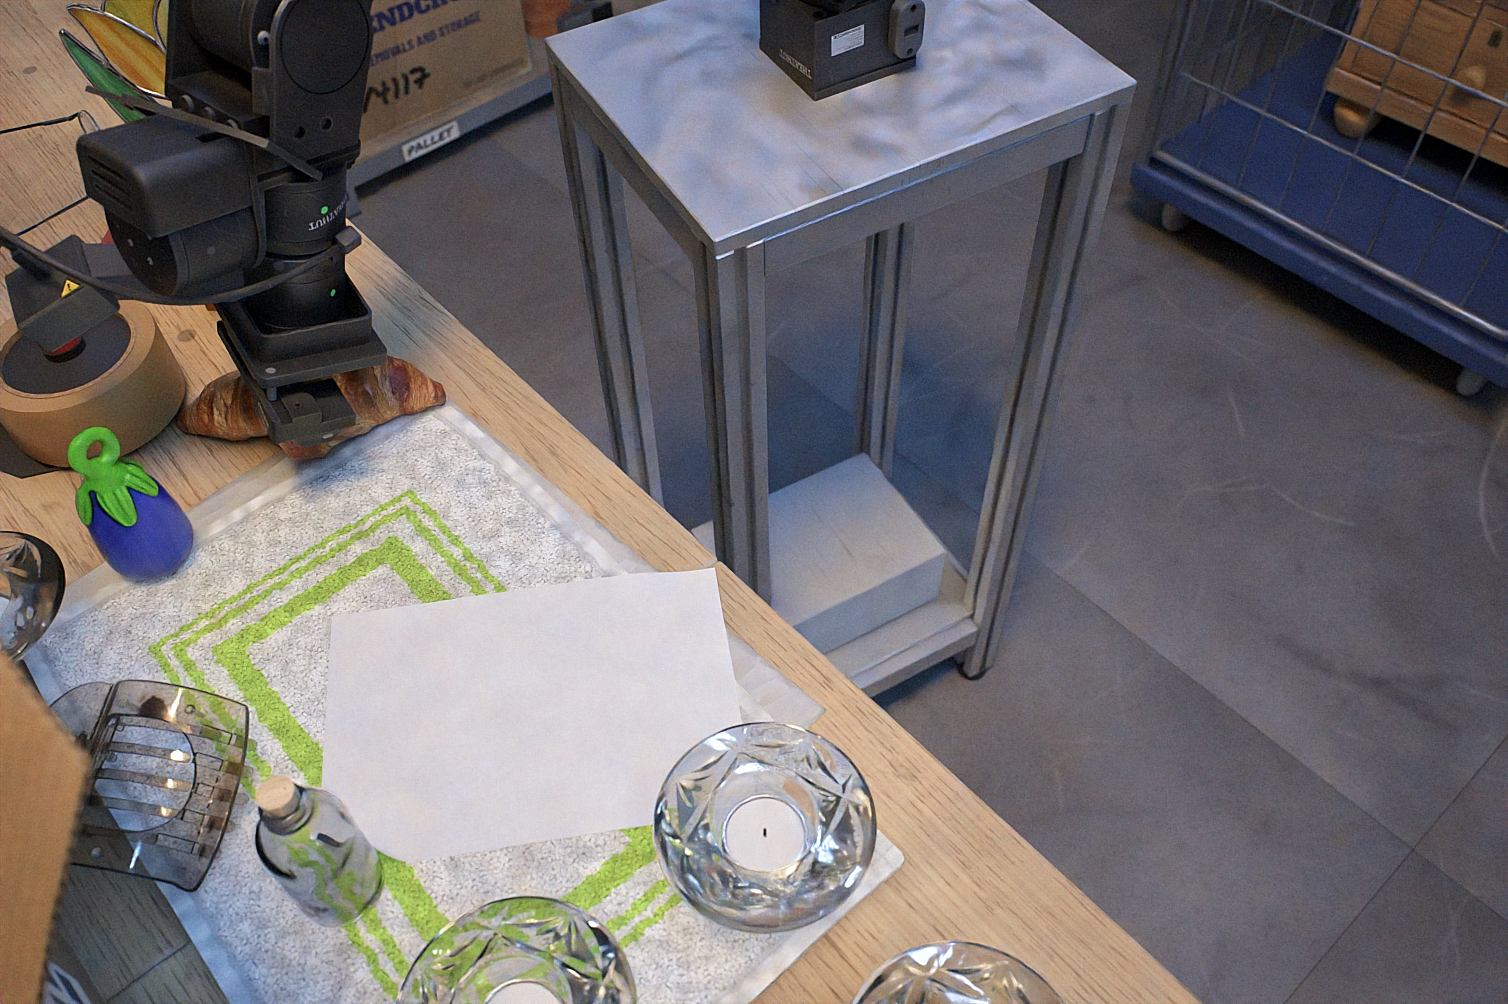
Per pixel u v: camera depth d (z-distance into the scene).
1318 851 1.512
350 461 0.742
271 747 0.624
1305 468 1.890
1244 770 1.581
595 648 0.654
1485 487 1.859
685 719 0.627
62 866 0.296
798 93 0.978
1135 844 1.523
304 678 0.649
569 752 0.617
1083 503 1.858
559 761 0.614
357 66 0.585
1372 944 1.441
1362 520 1.826
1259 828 1.532
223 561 0.698
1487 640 1.693
